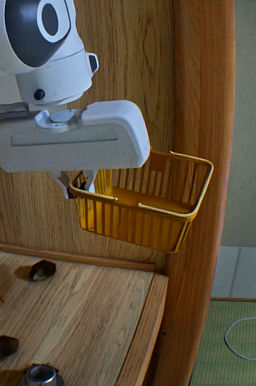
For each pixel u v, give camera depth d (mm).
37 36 434
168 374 832
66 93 532
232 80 654
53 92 531
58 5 467
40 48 441
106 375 565
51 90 531
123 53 734
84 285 792
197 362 1381
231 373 1274
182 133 703
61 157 585
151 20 700
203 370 1332
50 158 592
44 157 596
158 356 831
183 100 689
